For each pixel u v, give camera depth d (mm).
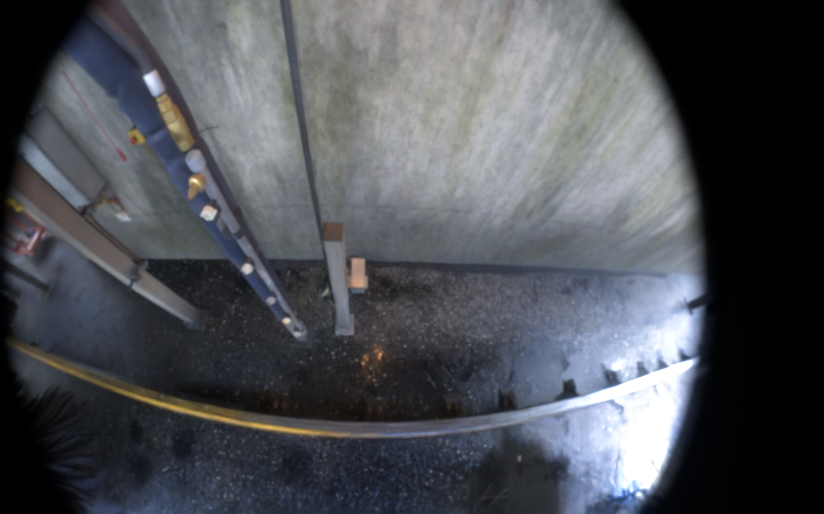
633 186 1003
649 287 1808
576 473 1121
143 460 1180
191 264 1949
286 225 1579
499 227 1506
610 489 1012
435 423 1289
